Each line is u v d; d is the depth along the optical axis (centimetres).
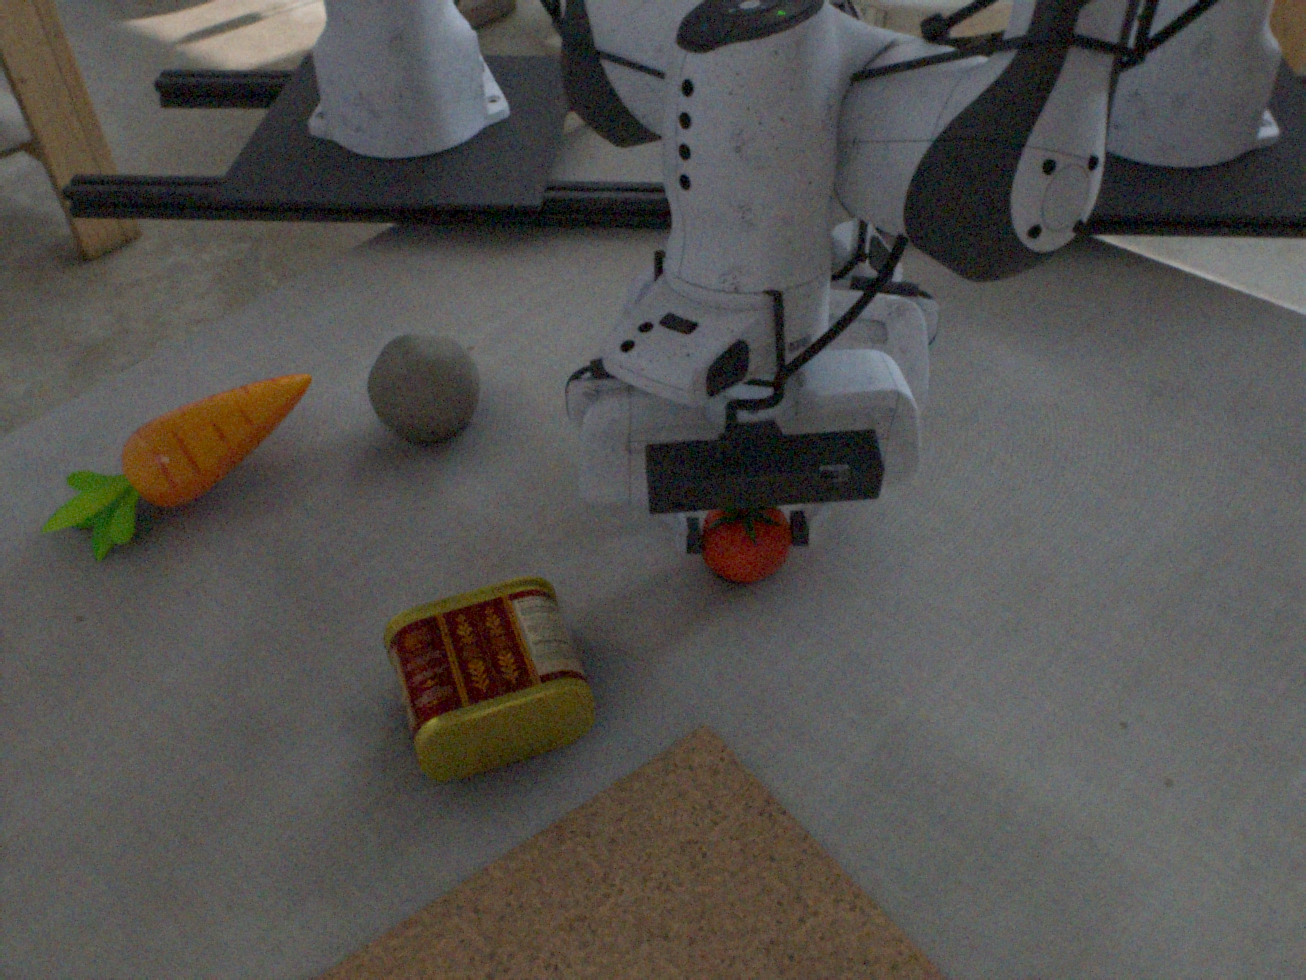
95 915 60.8
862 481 63.0
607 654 71.7
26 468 85.7
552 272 101.2
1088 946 57.8
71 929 60.3
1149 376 88.5
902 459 69.8
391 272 102.1
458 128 109.8
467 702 62.7
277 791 65.7
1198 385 87.6
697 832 62.5
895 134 57.7
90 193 108.1
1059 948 57.8
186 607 75.6
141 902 61.3
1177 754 65.3
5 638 74.3
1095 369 89.3
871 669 70.2
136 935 60.0
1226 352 90.2
